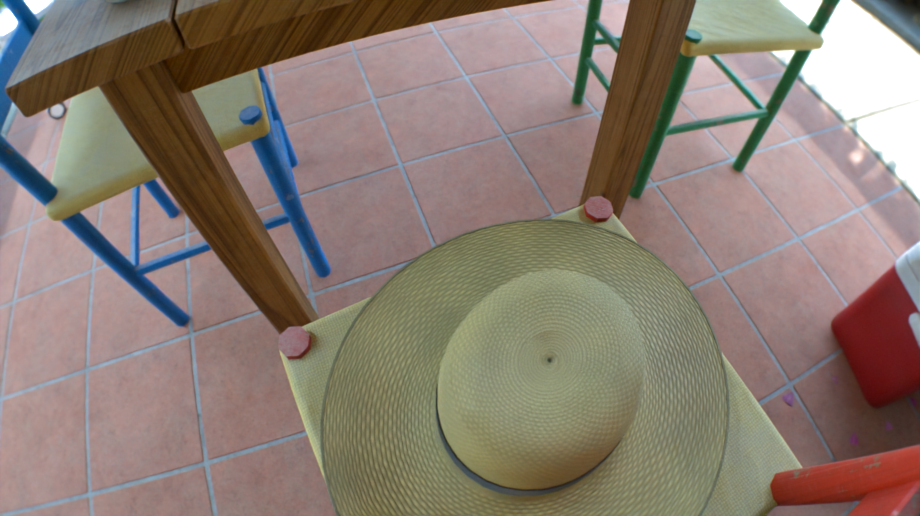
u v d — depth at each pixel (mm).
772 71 1504
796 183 1201
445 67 1478
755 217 1135
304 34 467
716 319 982
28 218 1197
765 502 378
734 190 1185
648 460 402
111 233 1149
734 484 390
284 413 891
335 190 1200
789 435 832
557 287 384
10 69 573
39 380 911
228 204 584
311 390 453
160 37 327
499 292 388
